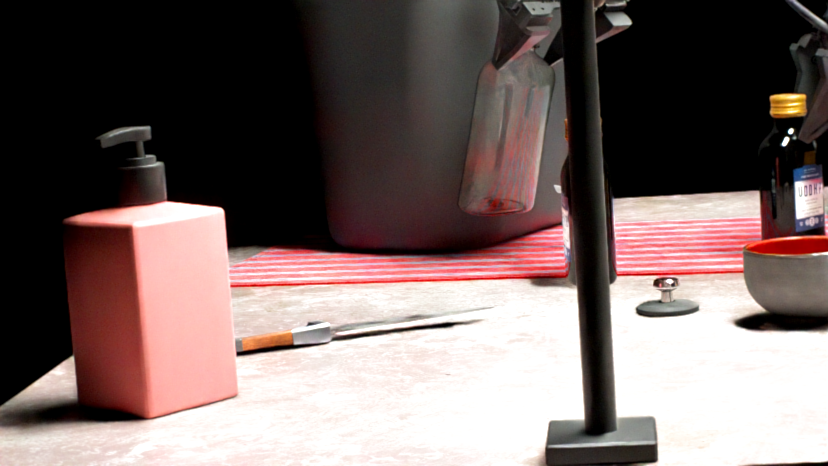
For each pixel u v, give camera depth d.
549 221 1.930
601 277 1.014
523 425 1.107
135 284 1.176
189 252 1.204
